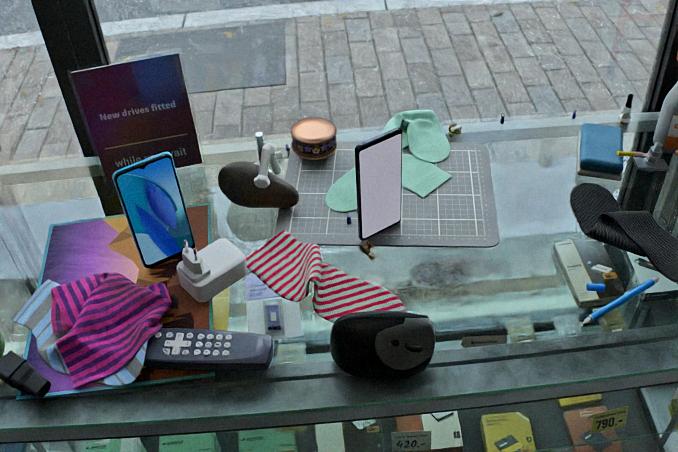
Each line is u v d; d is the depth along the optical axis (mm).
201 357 788
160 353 794
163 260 919
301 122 1062
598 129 1047
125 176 810
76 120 1258
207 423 772
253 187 952
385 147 853
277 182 964
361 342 763
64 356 805
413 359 770
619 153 994
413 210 974
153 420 759
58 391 785
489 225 947
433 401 775
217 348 797
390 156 868
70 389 787
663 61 1282
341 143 1087
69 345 804
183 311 864
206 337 808
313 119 1067
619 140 1027
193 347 799
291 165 1054
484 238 930
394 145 860
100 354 805
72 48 1159
